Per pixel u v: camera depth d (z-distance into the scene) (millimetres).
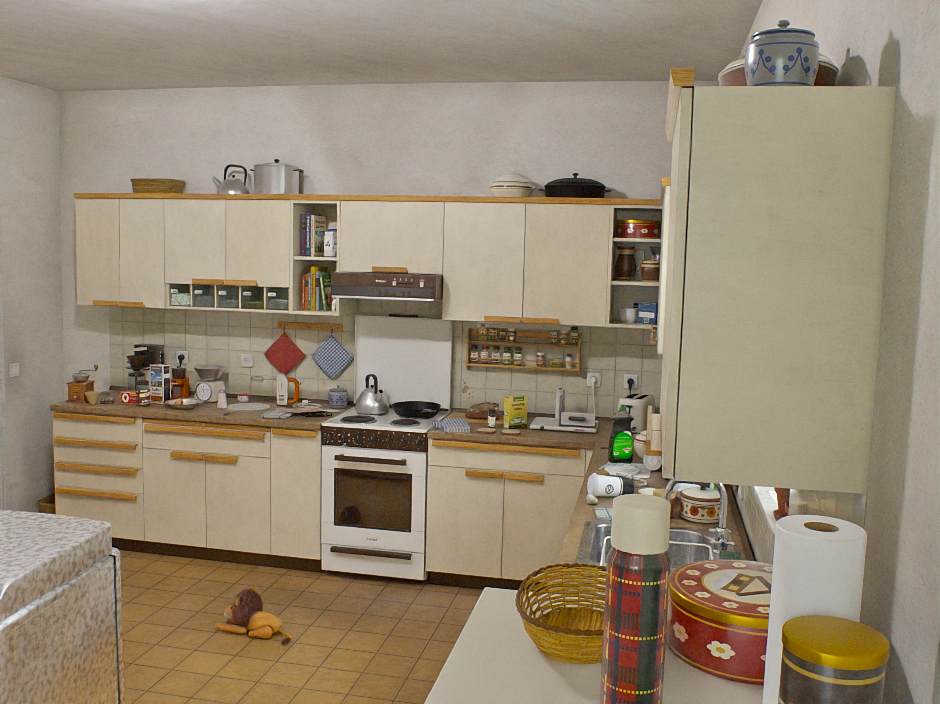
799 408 1435
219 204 5111
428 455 4733
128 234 5250
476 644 1319
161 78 5130
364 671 3835
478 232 4818
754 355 1441
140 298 5276
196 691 3607
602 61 4418
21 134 5296
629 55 4266
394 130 5193
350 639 4151
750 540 2909
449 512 4742
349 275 4846
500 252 4804
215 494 5017
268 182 5103
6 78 5140
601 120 4946
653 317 4722
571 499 4598
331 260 5334
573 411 5144
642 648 1097
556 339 5083
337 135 5266
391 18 3704
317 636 4172
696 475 1480
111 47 4334
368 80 5079
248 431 4935
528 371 5174
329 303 5166
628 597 1094
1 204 5163
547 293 4775
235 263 5127
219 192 5223
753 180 1414
